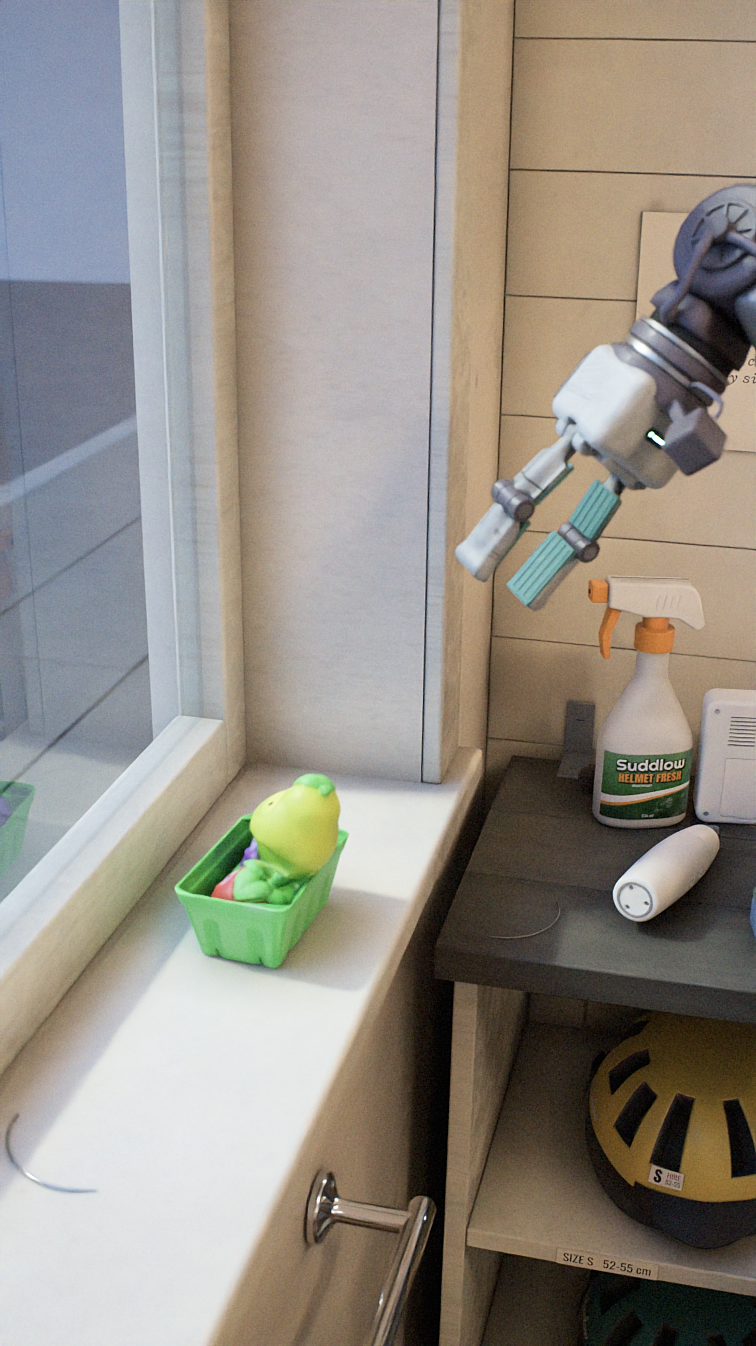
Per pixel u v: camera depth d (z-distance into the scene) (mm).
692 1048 1294
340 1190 1022
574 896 1183
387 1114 1161
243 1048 834
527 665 1410
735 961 1095
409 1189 1302
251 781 1148
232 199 1013
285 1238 885
